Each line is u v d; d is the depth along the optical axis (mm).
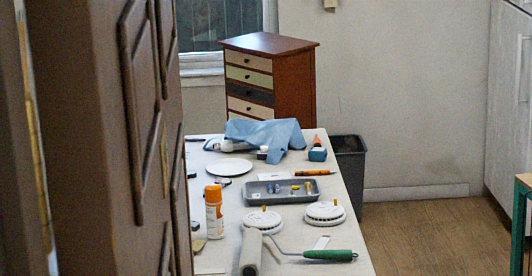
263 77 4121
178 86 1507
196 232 2749
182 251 1303
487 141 4982
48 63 615
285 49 4079
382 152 5131
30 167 564
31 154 569
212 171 3207
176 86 1454
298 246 2630
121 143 726
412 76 4995
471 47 4956
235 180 3138
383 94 5021
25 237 548
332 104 5026
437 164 5170
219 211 2668
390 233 4816
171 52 1313
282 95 4122
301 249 2611
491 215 4979
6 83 517
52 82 619
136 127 775
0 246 541
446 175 5194
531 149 4293
